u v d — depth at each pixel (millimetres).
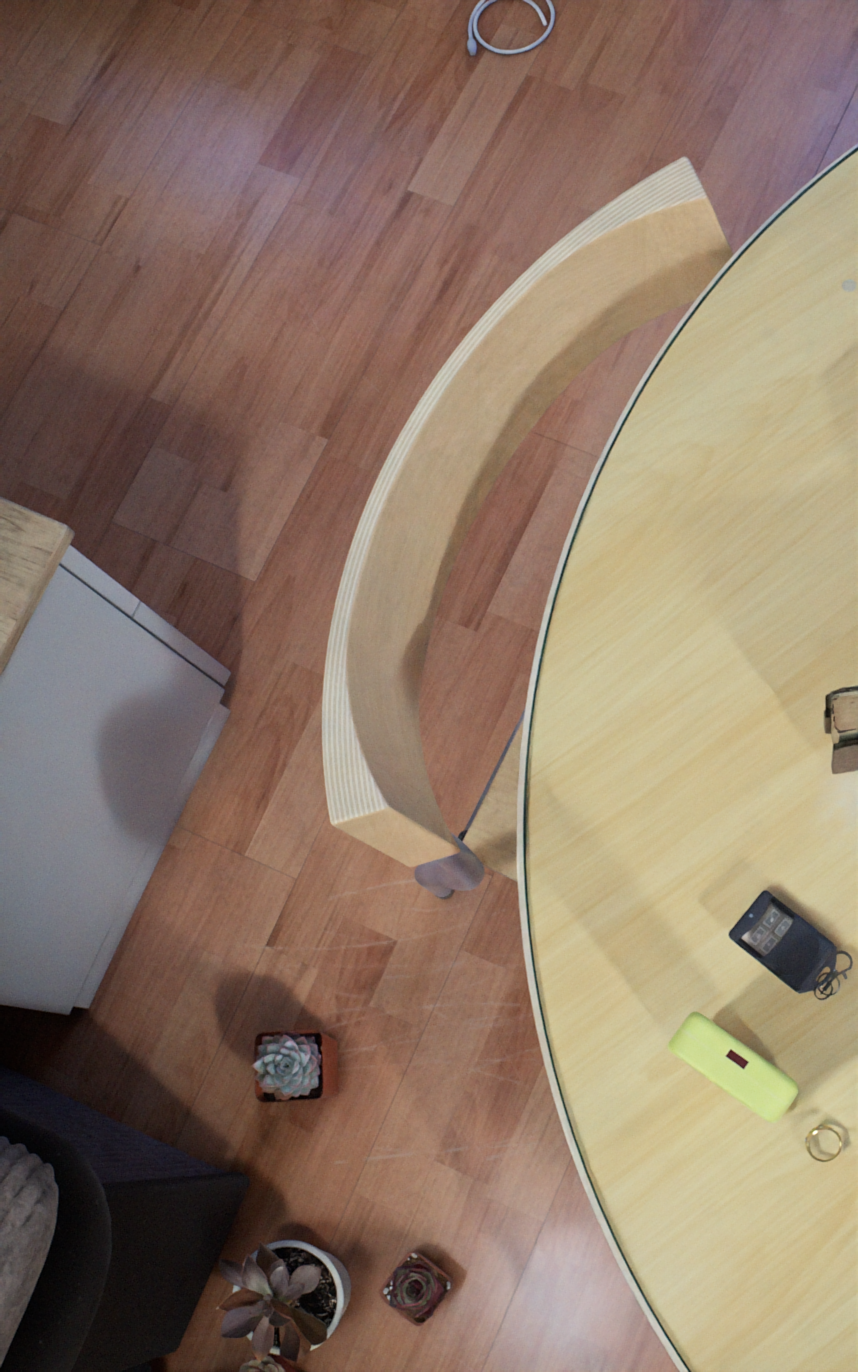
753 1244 964
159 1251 1424
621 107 2045
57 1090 1685
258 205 1995
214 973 1727
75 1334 1133
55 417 1907
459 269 1974
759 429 1115
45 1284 1099
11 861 1452
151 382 1923
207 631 1836
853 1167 979
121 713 1564
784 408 1120
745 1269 960
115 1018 1709
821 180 1171
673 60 2067
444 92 2046
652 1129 982
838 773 1038
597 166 2019
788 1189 974
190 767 1758
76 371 1925
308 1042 1641
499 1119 1693
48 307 1949
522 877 1025
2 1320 1036
